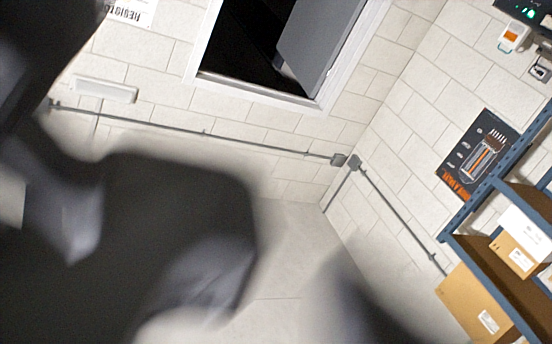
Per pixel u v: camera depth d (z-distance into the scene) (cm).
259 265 11.2
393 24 283.9
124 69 240.2
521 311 187.5
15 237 12.8
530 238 186.9
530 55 234.1
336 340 8.1
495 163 243.9
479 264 206.0
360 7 285.3
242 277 11.0
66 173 10.9
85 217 10.2
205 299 11.5
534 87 230.4
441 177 272.6
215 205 11.9
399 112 309.3
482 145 252.0
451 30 281.0
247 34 532.7
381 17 275.9
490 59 254.8
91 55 229.3
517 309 187.4
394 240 298.0
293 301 265.6
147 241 5.1
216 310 11.6
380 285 7.4
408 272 284.9
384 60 299.9
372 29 279.2
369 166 327.3
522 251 192.2
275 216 329.8
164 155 13.2
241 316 239.2
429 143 283.9
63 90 235.6
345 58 294.8
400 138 305.2
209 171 13.3
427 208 278.7
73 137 12.1
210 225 11.1
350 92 307.2
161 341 206.8
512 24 207.5
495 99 249.0
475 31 265.7
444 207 268.3
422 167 286.1
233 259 10.6
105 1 5.7
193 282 11.2
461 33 274.2
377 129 325.4
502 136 242.4
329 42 307.1
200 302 11.6
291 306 261.5
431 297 267.9
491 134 248.2
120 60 236.3
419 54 301.0
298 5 364.7
